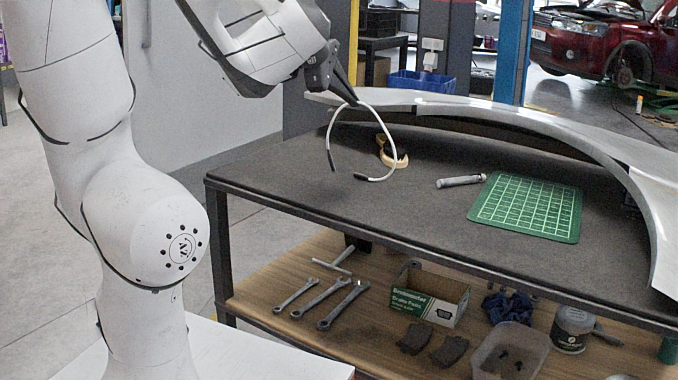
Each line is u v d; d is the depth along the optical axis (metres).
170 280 0.500
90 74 0.432
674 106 5.792
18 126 4.245
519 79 4.335
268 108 3.088
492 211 0.993
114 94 0.461
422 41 4.094
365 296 1.301
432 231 0.918
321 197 1.036
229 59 0.725
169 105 2.452
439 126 1.403
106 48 0.441
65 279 2.093
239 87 0.768
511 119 1.086
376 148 1.315
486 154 1.309
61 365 1.601
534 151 1.352
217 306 1.278
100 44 0.433
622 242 0.887
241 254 2.379
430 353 1.095
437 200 1.039
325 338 1.146
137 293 0.525
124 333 0.568
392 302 1.247
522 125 1.077
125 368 0.595
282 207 1.033
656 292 0.729
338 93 1.015
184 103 2.531
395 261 1.459
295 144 1.325
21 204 2.755
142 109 2.319
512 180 1.145
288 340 1.163
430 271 1.414
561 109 5.279
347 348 1.116
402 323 1.202
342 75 1.005
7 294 1.940
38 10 0.381
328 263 1.441
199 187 2.775
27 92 0.426
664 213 0.780
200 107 2.630
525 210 1.001
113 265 0.496
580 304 0.742
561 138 1.019
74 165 0.510
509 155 1.311
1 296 1.921
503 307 1.231
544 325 1.185
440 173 1.174
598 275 0.783
